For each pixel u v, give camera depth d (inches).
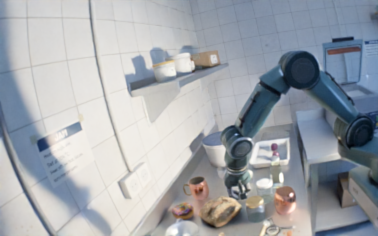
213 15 71.56
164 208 38.02
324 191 68.87
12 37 14.58
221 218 31.81
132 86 36.40
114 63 32.91
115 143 30.66
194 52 70.11
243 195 20.89
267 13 67.37
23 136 15.62
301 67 18.05
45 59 19.57
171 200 41.11
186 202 41.17
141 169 33.54
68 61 23.37
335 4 60.19
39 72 18.66
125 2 36.58
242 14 69.32
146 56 42.73
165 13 53.07
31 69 17.58
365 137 18.50
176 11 60.06
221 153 52.10
